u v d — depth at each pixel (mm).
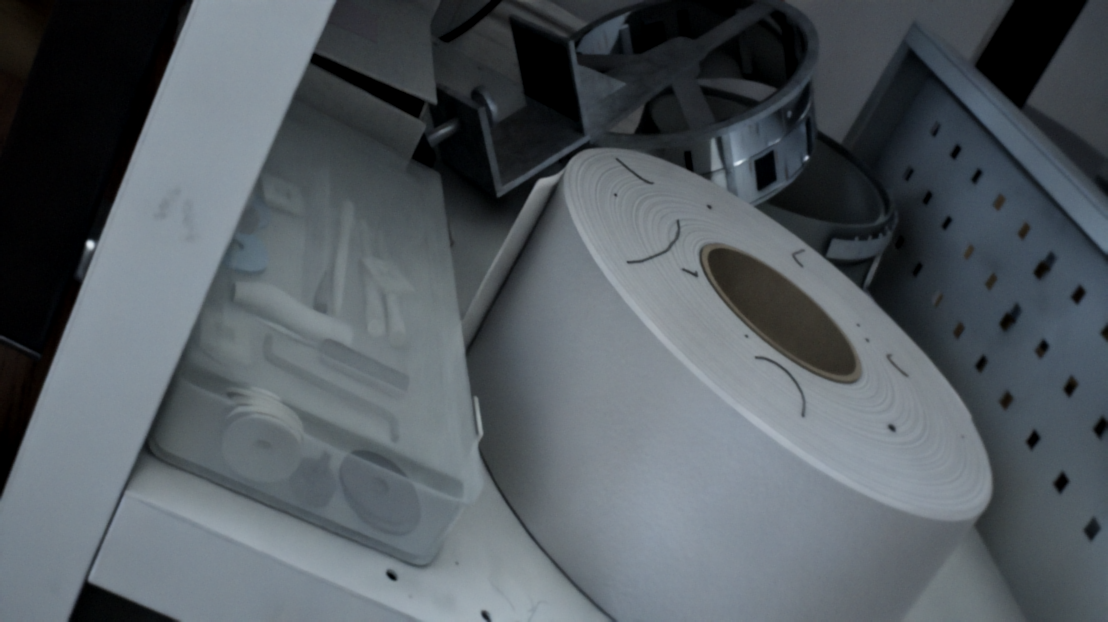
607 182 577
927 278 897
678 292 515
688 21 894
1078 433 705
